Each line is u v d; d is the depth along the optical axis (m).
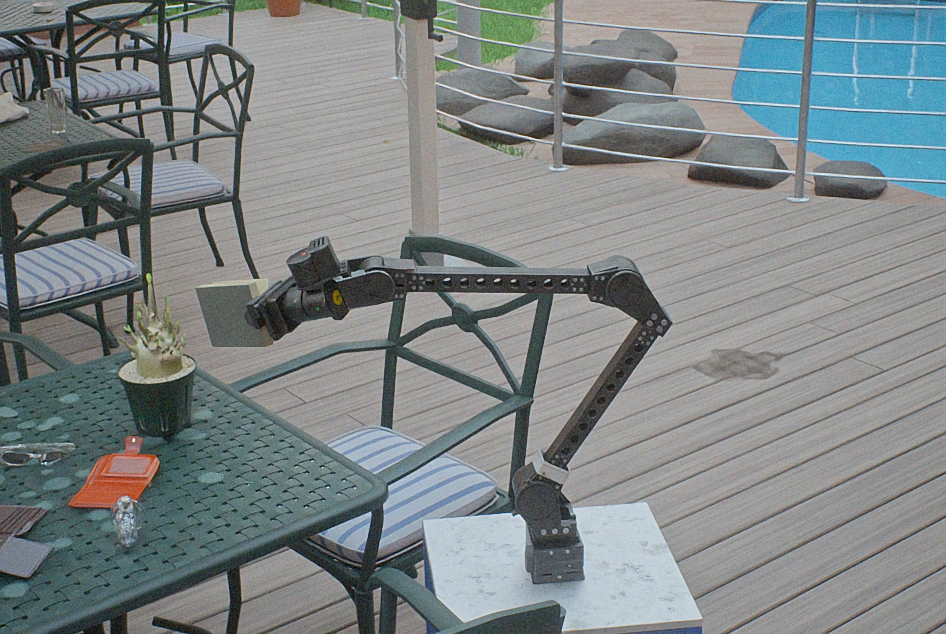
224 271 5.690
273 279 5.590
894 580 3.493
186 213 6.418
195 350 4.943
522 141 7.603
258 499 2.459
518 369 4.726
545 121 7.626
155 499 2.468
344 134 7.678
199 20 11.051
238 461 2.595
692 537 3.702
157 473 2.559
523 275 2.245
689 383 4.591
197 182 5.187
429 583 2.640
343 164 7.114
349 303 2.209
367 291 2.204
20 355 4.139
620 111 7.298
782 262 5.631
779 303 5.224
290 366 3.137
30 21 6.976
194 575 2.249
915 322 5.022
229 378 4.716
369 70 9.184
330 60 9.510
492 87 8.196
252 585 3.542
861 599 3.420
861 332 4.949
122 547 2.323
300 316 2.249
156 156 7.342
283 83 8.886
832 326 5.008
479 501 2.984
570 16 11.105
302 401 4.536
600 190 6.597
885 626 3.312
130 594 2.189
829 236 5.911
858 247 5.773
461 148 7.343
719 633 3.303
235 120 5.168
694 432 4.266
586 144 7.091
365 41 10.094
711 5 11.414
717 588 3.493
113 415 2.787
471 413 4.425
